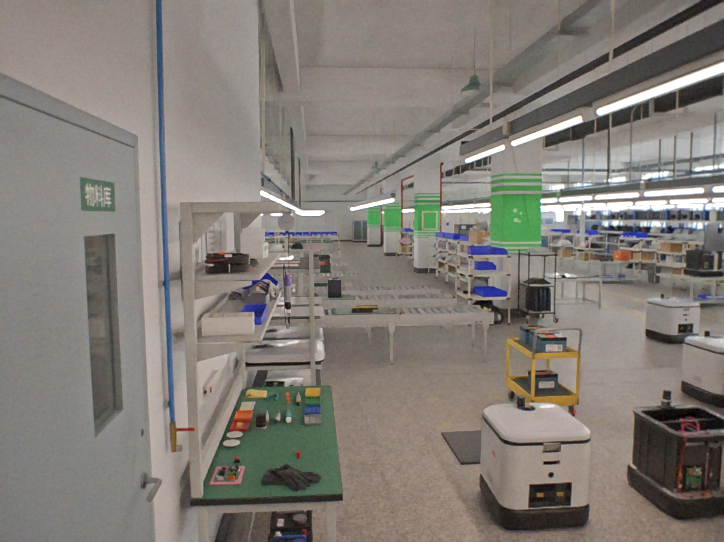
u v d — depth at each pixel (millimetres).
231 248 3835
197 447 2209
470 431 4863
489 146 4958
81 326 1337
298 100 9930
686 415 3915
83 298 1352
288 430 2946
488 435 3593
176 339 2269
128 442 1658
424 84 10069
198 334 2277
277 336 4537
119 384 1614
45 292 1157
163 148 1987
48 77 1176
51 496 1160
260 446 2739
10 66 1022
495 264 10700
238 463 2547
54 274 1200
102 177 1486
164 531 2023
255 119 5557
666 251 14766
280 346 4140
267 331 4731
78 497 1294
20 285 1056
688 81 2314
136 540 1705
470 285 10339
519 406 3745
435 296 8818
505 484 3316
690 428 3639
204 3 2930
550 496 3300
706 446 3422
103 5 1492
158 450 1975
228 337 2222
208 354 2198
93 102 1425
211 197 3101
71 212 1290
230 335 2255
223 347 2200
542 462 3277
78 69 1331
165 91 2138
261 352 3993
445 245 16585
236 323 2261
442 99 10116
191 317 2163
